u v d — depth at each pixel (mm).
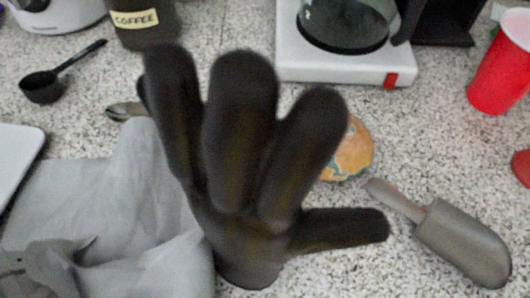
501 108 419
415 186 371
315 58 428
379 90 455
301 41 447
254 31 519
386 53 439
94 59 474
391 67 426
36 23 472
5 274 223
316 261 321
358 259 323
